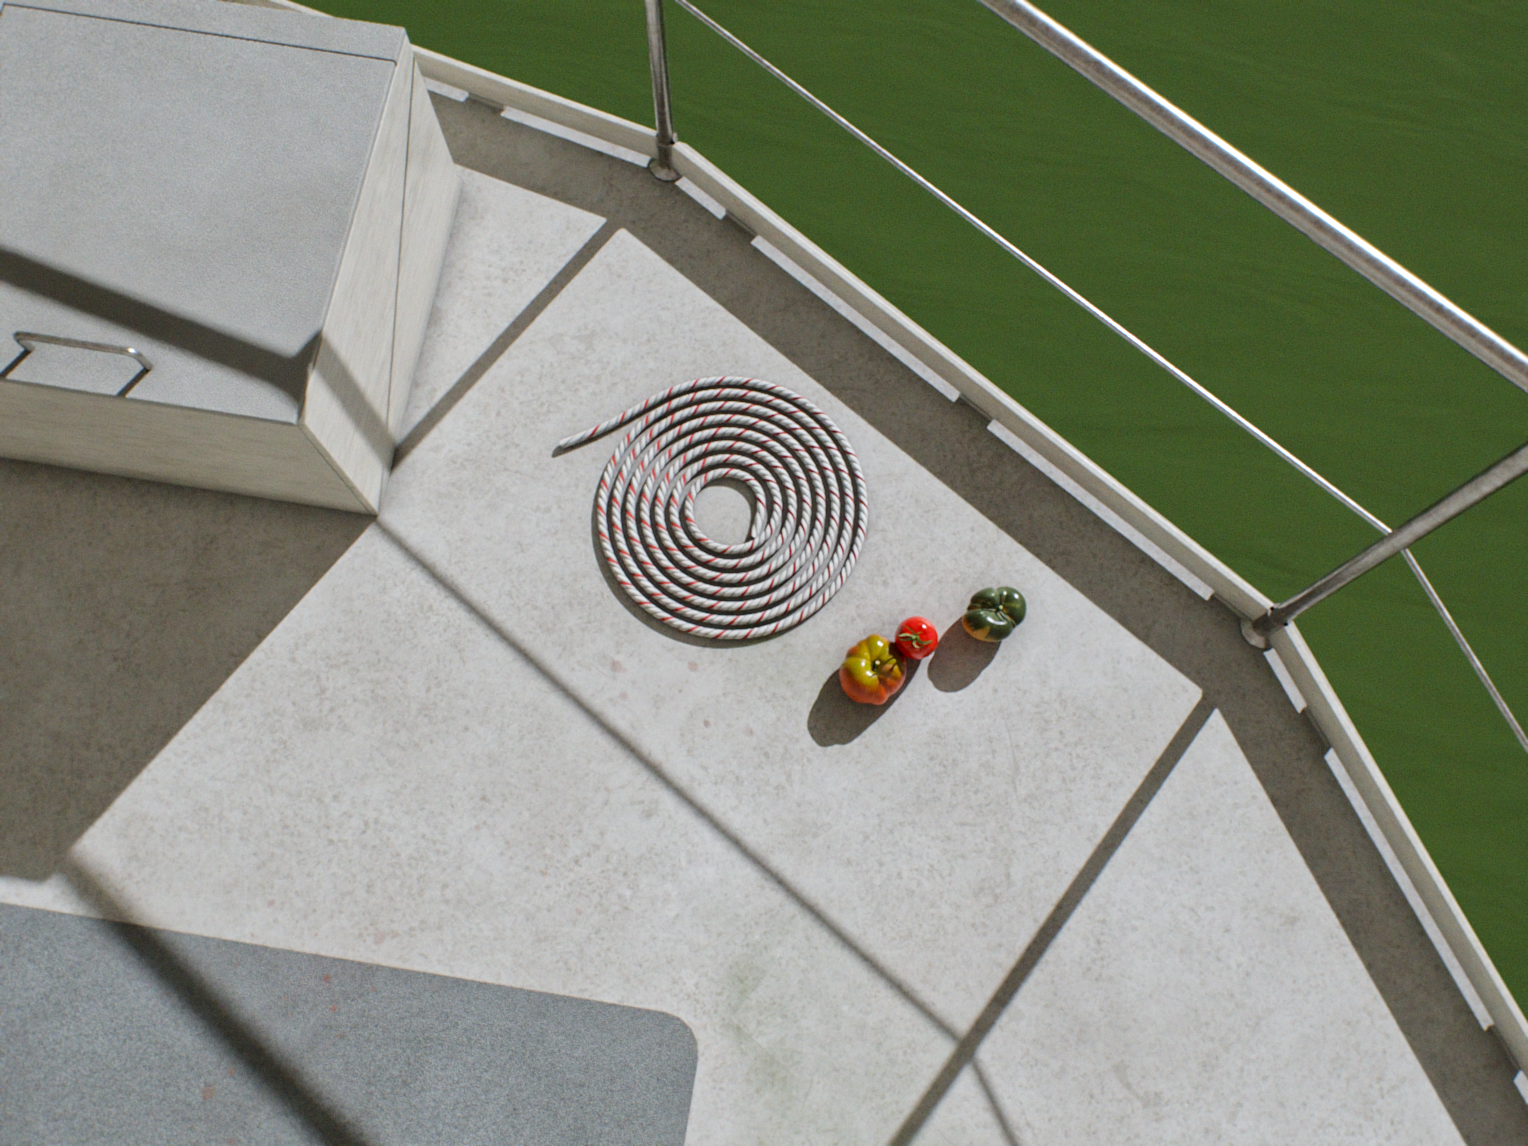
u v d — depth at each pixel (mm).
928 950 1708
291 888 1716
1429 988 1706
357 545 1848
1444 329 1146
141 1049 1658
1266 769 1782
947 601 1840
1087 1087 1665
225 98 1628
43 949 1689
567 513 1866
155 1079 1649
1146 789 1771
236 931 1700
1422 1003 1701
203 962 1688
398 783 1757
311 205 1588
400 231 1764
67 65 1637
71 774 1752
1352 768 1748
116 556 1837
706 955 1702
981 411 1912
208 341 1536
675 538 1858
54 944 1691
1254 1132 1654
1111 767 1779
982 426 1914
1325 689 1742
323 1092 1648
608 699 1793
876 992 1693
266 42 1655
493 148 2029
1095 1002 1694
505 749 1772
